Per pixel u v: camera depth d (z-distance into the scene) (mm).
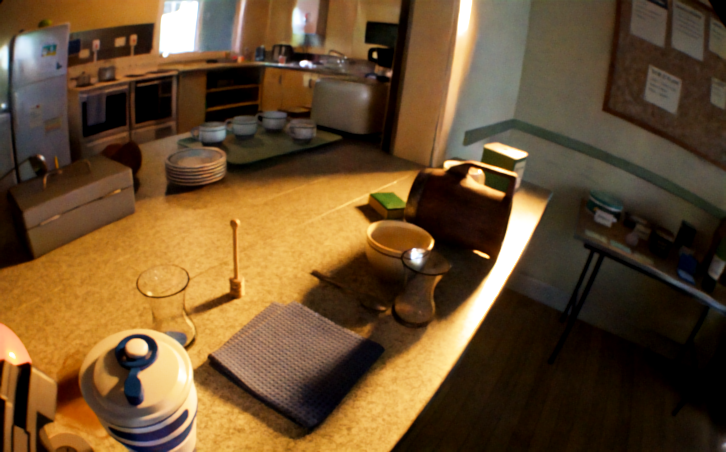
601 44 1470
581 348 1799
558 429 1323
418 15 959
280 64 4448
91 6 2746
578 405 1438
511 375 1616
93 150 3128
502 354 1742
